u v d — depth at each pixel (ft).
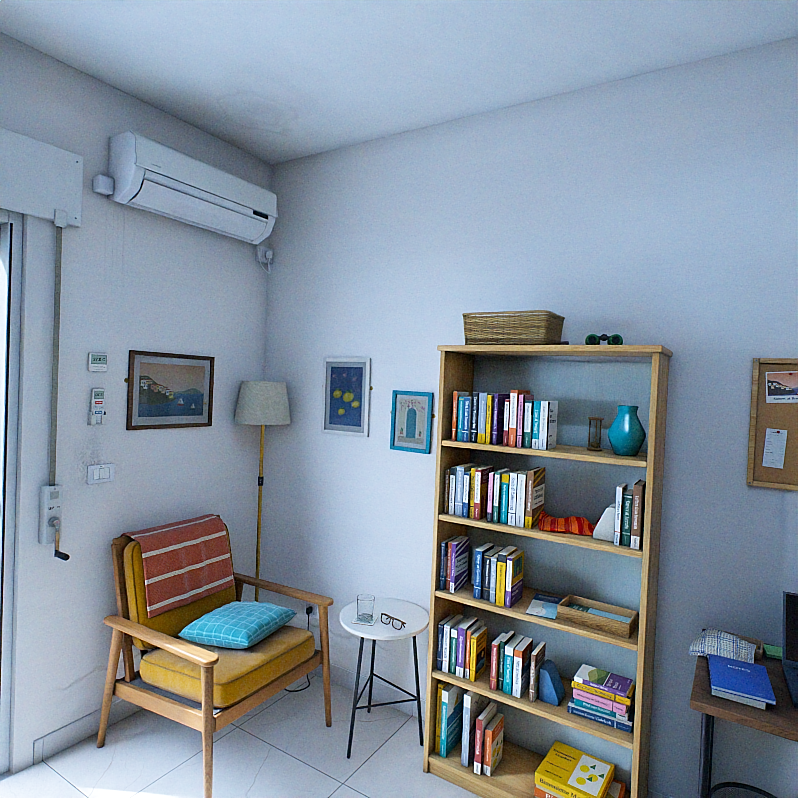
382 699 8.855
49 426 7.174
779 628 6.079
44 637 7.238
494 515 6.923
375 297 9.002
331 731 8.098
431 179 8.452
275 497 10.188
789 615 5.598
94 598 7.783
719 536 6.389
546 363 7.418
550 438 6.725
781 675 5.420
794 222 6.023
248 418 9.179
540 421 6.627
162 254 8.444
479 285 8.017
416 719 8.467
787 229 6.056
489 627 7.841
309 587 9.735
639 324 6.859
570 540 6.320
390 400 8.837
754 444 6.167
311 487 9.720
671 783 6.646
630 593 6.841
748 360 6.244
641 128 6.857
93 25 6.324
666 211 6.702
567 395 7.266
